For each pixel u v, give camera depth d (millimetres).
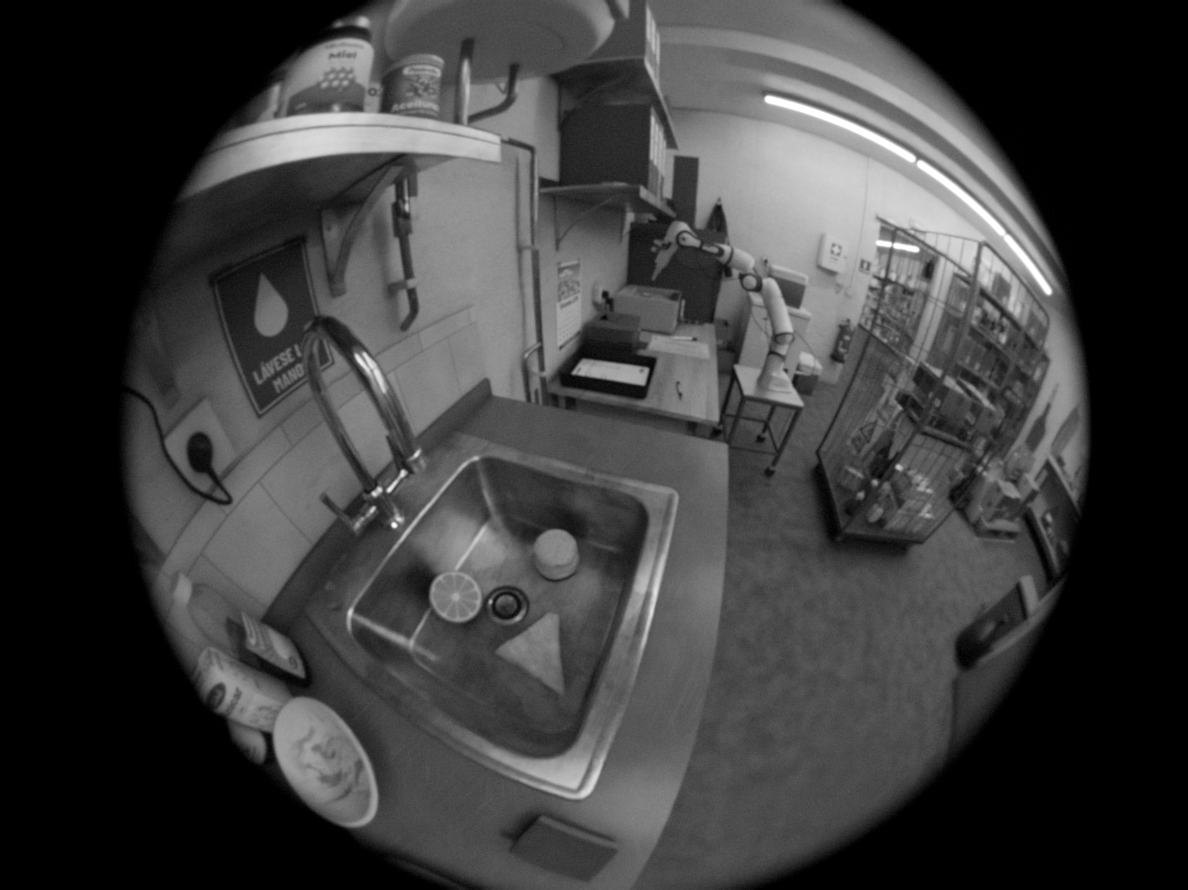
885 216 1547
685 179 1546
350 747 110
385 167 161
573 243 989
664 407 987
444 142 141
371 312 359
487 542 587
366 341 366
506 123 435
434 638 400
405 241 328
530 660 373
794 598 1087
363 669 212
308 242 206
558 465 546
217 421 127
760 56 525
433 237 424
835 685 685
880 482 962
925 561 1040
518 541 597
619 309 1565
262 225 122
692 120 1777
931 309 1792
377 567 341
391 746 140
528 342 885
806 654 850
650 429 644
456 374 601
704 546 417
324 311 275
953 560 952
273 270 171
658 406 991
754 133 1664
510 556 566
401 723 173
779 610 1052
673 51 692
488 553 566
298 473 272
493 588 503
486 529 614
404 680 232
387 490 395
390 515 394
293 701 97
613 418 1137
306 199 140
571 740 221
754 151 1797
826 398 2641
